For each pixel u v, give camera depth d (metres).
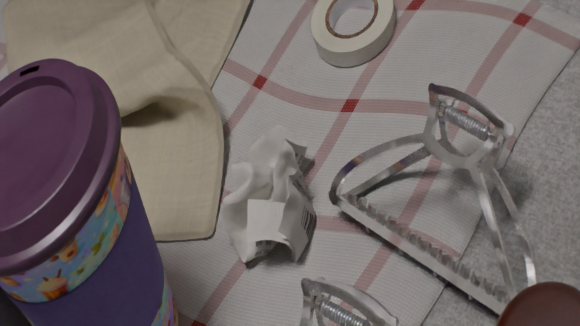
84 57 0.553
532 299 0.198
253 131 0.501
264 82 0.517
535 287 0.200
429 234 0.431
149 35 0.549
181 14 0.550
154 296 0.417
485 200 0.386
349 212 0.439
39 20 0.606
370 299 0.379
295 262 0.446
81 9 0.602
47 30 0.587
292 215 0.440
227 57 0.537
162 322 0.429
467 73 0.474
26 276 0.362
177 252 0.474
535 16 0.479
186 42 0.549
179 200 0.490
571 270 0.399
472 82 0.470
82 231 0.361
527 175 0.432
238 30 0.542
